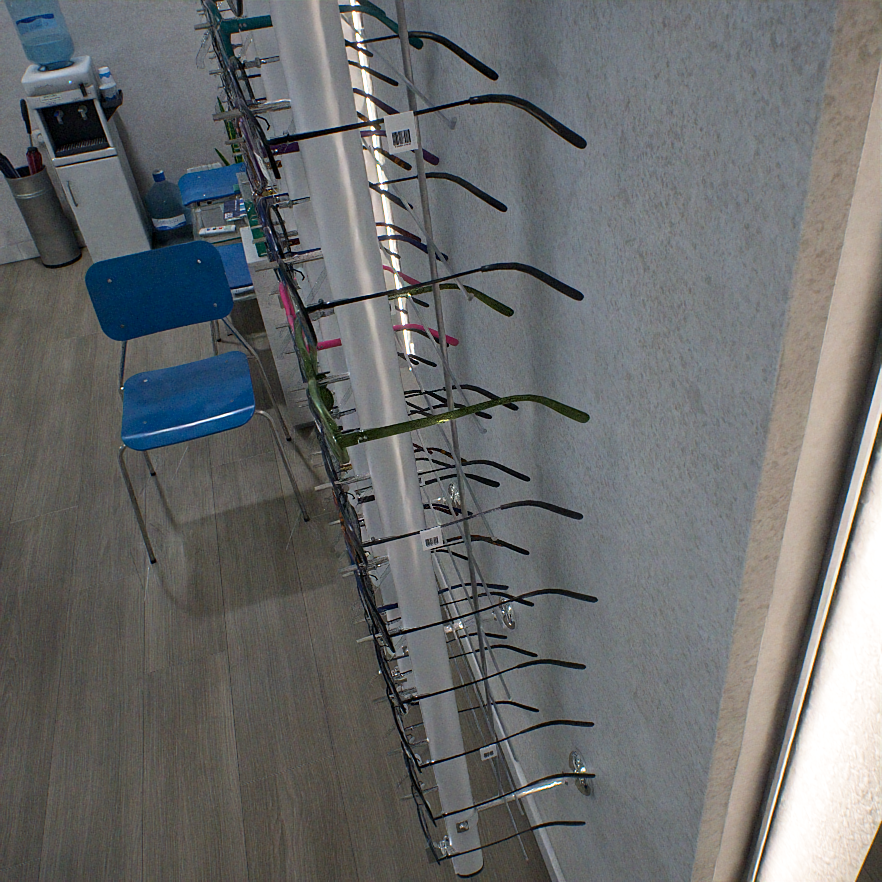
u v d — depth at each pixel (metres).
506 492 0.835
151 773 2.060
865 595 0.445
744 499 0.360
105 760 2.102
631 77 0.362
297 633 2.358
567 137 0.359
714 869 0.571
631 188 0.389
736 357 0.336
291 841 1.887
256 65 0.429
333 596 2.453
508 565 0.924
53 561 2.701
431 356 1.069
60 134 4.144
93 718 2.206
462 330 0.842
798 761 0.568
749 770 0.538
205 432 2.431
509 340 0.673
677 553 0.447
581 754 0.806
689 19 0.307
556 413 0.598
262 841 1.894
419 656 0.625
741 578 0.382
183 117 4.489
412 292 0.532
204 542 2.695
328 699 2.174
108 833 1.949
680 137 0.335
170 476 2.985
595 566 0.601
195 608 2.474
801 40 0.252
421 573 0.572
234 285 3.118
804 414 0.328
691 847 0.552
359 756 2.035
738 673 0.429
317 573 2.533
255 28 0.500
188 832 1.930
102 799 2.019
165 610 2.480
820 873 0.579
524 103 0.343
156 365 3.606
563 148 0.458
